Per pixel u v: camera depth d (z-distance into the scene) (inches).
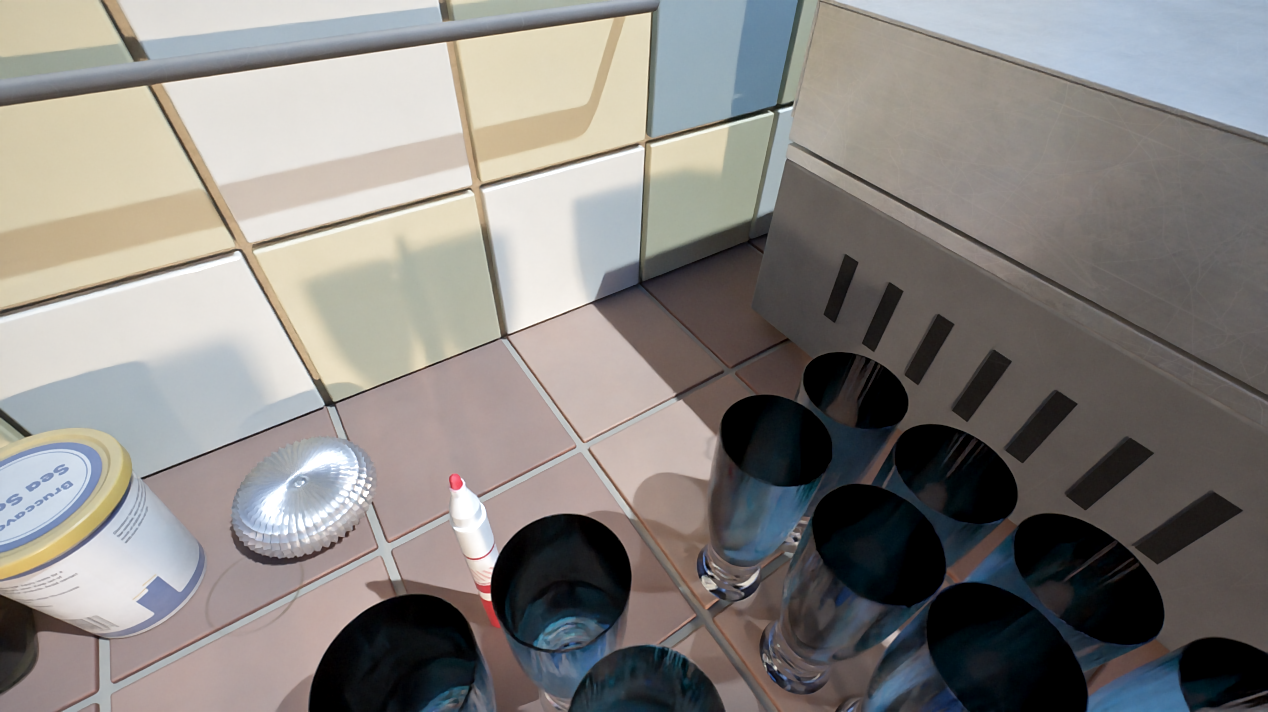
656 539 15.33
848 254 16.36
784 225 18.07
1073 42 11.93
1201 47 12.04
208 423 16.01
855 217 15.66
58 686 12.33
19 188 10.82
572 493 16.24
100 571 11.39
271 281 14.60
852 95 14.33
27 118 10.32
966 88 12.03
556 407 18.65
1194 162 9.50
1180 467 11.37
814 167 16.19
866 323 16.77
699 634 13.62
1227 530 11.10
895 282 15.37
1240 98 9.86
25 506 10.76
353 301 16.27
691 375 19.73
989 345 13.79
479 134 15.38
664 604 14.11
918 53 12.58
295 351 16.31
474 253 17.63
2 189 10.70
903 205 14.33
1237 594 11.37
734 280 23.76
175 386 14.83
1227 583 11.45
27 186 10.87
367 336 17.25
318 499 14.24
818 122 15.50
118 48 10.43
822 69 14.77
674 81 17.98
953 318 14.33
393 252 16.05
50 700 12.14
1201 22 13.58
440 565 14.59
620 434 17.77
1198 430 10.88
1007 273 12.78
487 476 16.50
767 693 12.82
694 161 20.64
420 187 15.34
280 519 13.84
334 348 16.85
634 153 18.83
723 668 13.11
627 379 19.48
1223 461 10.73
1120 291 11.09
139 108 11.11
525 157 16.60
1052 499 13.94
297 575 14.25
